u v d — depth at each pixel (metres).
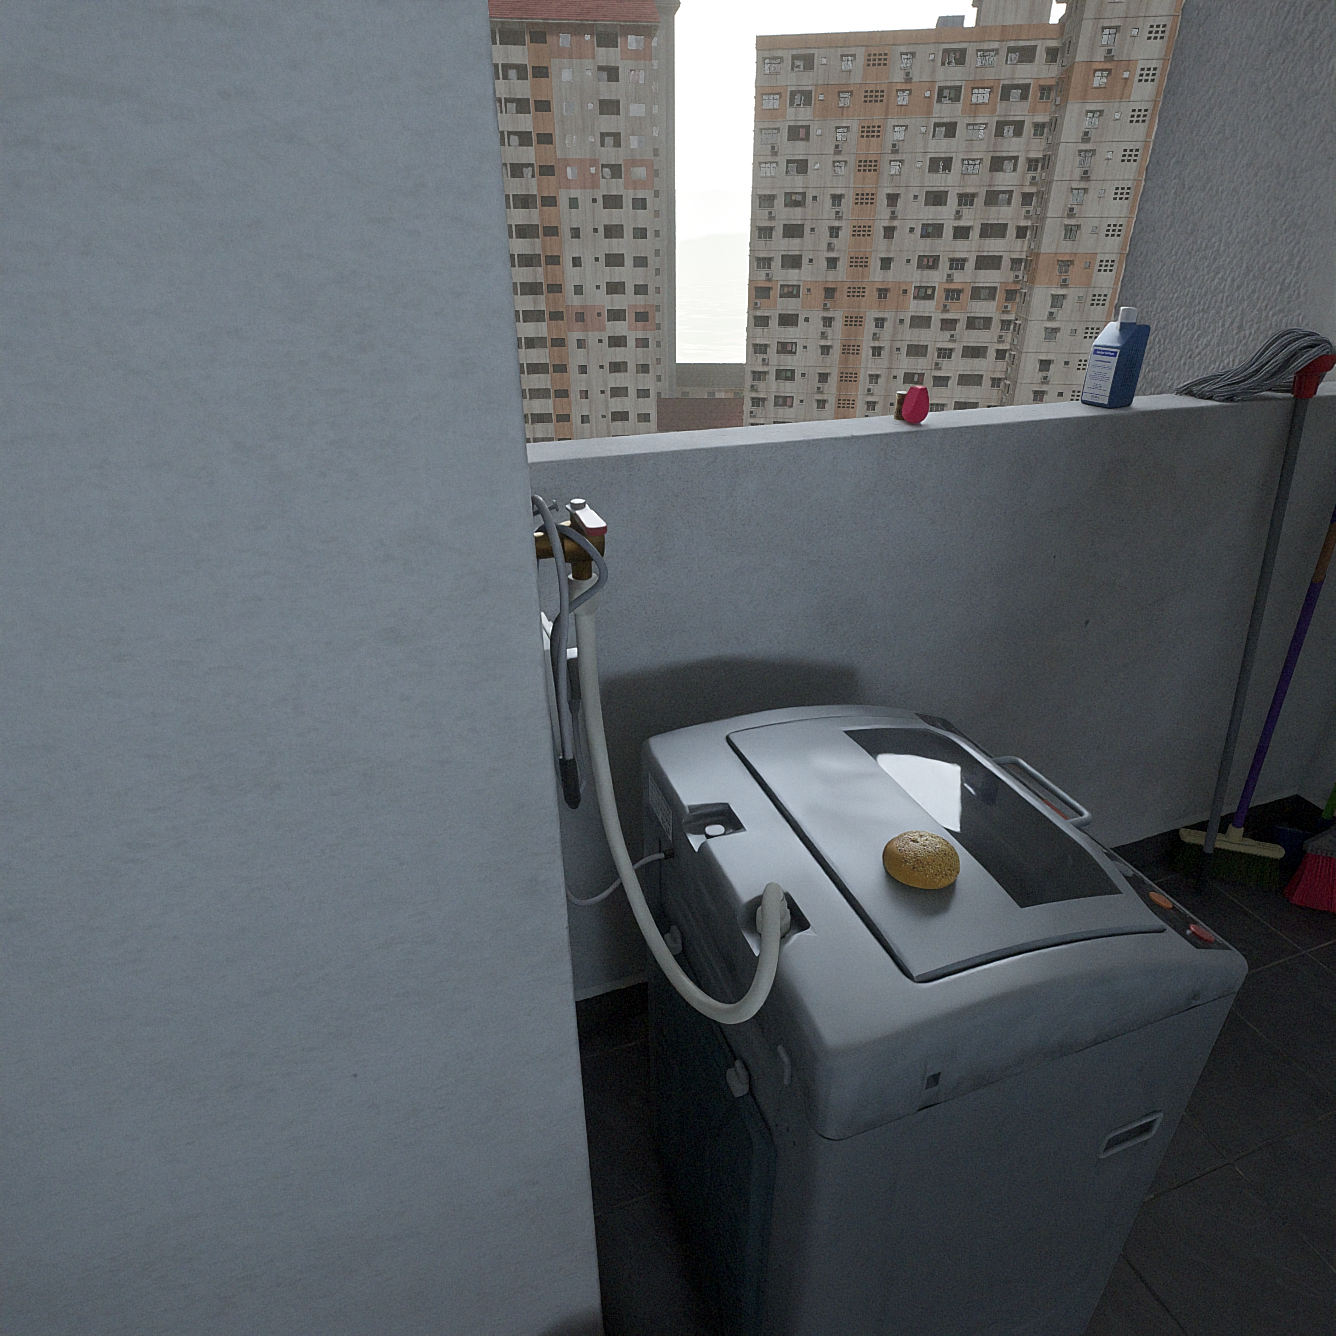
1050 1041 0.765
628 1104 1.580
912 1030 0.691
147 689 0.513
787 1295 0.873
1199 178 2.189
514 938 0.707
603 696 1.390
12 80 0.376
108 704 0.509
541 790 0.649
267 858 0.593
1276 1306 1.282
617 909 1.617
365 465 0.500
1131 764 1.987
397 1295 0.870
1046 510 1.543
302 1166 0.740
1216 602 1.829
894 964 0.751
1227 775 1.945
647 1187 1.442
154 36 0.386
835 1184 0.748
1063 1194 0.938
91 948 0.577
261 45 0.400
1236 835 2.067
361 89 0.420
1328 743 2.207
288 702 0.548
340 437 0.488
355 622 0.540
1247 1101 1.585
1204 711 1.994
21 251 0.403
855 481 1.373
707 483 1.283
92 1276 0.712
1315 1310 1.277
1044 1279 1.037
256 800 0.571
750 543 1.357
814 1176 0.749
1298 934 1.962
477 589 0.558
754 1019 0.837
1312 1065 1.653
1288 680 1.918
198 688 0.524
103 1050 0.617
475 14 0.423
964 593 1.564
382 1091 0.733
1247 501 1.720
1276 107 1.985
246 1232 0.752
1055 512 1.553
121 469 0.457
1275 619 1.930
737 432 1.355
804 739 1.075
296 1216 0.765
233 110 0.407
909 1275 0.892
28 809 0.521
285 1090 0.694
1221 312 2.191
